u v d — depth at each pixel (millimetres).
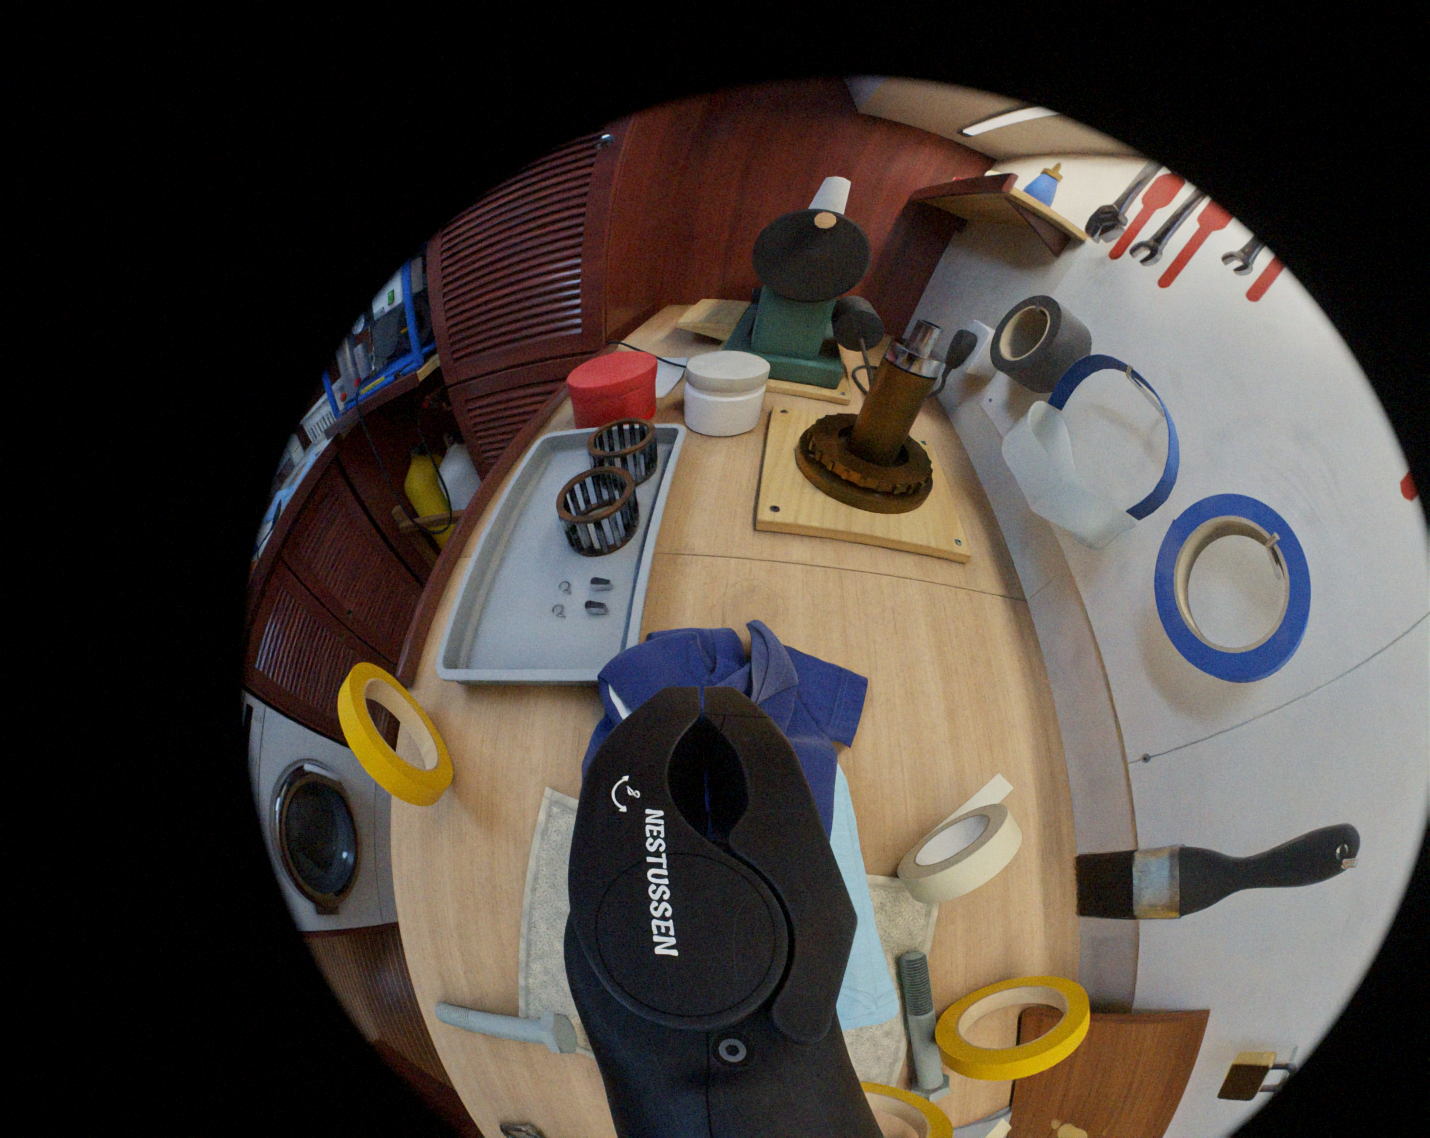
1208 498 134
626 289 353
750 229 385
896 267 512
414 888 113
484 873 150
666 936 55
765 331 353
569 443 281
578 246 186
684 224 329
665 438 318
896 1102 135
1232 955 99
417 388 338
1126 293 149
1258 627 135
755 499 333
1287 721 111
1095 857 212
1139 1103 74
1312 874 56
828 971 57
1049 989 180
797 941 62
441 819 148
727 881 70
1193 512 146
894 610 327
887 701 291
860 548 344
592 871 61
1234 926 109
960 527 381
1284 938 65
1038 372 255
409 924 95
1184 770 188
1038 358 237
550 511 260
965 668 326
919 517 367
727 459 346
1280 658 99
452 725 176
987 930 240
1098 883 203
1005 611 372
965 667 327
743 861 77
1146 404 189
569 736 211
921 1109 123
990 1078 117
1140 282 126
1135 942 195
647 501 294
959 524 383
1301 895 67
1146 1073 92
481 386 340
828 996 53
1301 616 85
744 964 55
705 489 322
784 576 308
